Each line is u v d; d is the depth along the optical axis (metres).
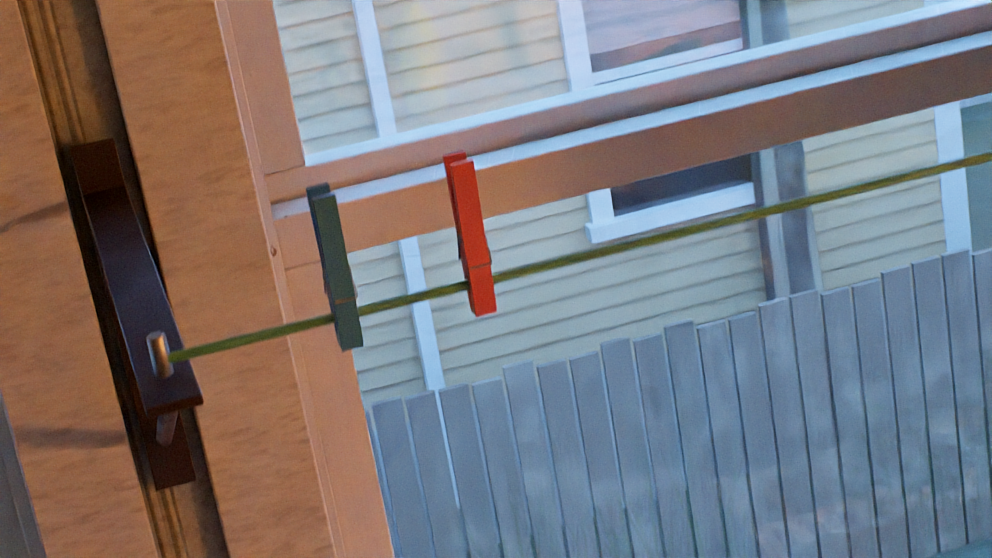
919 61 1.341
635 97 1.334
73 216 1.163
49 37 1.128
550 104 1.328
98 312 1.185
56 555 1.210
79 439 1.191
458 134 1.311
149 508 1.231
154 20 1.126
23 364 1.169
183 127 1.149
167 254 1.170
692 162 1.322
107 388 1.186
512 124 1.319
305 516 1.244
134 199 1.169
